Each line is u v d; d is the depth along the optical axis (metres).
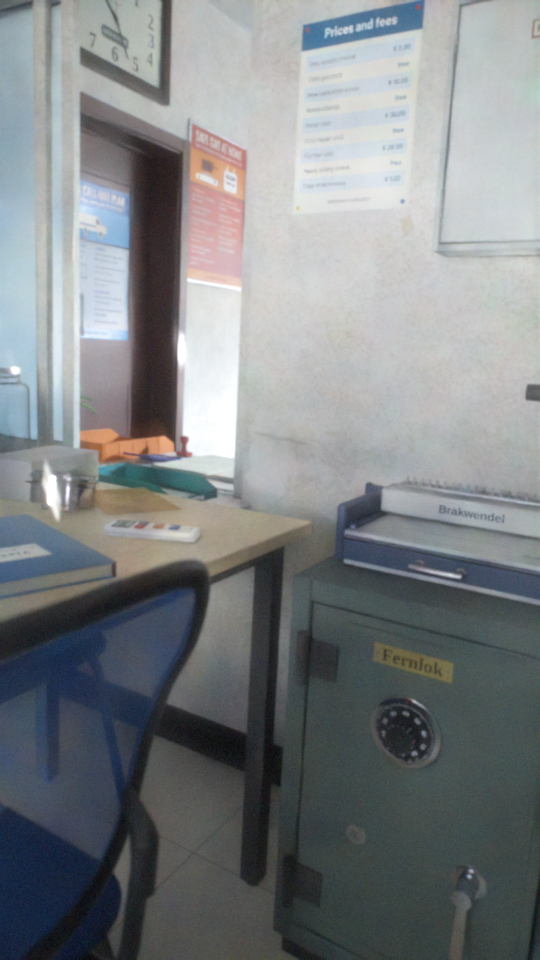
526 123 1.169
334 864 1.129
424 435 1.407
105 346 3.501
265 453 1.606
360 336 1.450
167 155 3.554
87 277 3.333
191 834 1.514
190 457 2.294
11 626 0.419
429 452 1.406
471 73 1.203
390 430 1.443
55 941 0.614
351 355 1.465
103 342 3.486
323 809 1.126
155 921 1.281
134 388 3.726
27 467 1.295
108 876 0.685
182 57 3.440
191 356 3.824
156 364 3.767
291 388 1.549
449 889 1.029
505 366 1.309
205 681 1.788
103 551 1.029
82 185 3.231
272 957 1.218
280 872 1.186
